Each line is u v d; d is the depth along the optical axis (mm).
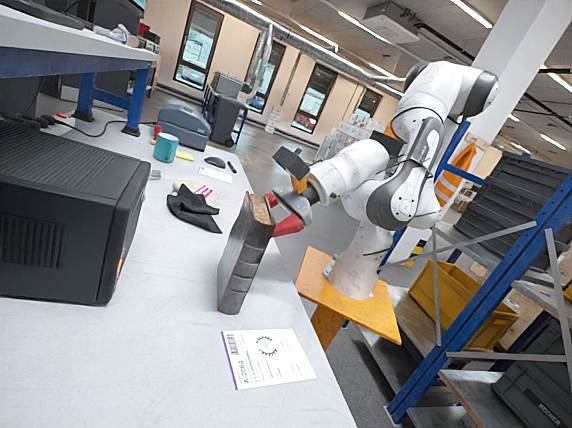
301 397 441
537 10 2594
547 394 1169
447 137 793
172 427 341
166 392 373
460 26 5084
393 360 1704
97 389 346
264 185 4443
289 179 5429
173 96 9837
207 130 1442
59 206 367
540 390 1196
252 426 376
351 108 11651
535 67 2811
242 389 417
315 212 4201
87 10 855
